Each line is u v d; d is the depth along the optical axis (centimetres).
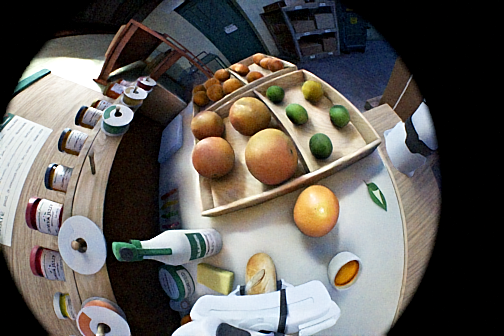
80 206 10.2
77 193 10.1
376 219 6.3
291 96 21.3
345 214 11.8
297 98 20.2
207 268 23.9
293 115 17.6
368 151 7.4
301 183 15.6
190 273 29.4
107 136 17.6
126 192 36.4
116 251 8.4
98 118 16.5
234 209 23.6
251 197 19.4
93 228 9.2
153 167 51.2
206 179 30.5
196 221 32.3
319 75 71.6
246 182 25.4
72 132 10.1
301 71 15.6
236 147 28.9
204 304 11.5
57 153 11.4
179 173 42.2
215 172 23.7
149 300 23.6
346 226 11.1
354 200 10.9
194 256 18.6
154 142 55.7
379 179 6.7
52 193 9.5
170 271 26.3
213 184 30.7
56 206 6.1
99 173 15.1
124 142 40.0
